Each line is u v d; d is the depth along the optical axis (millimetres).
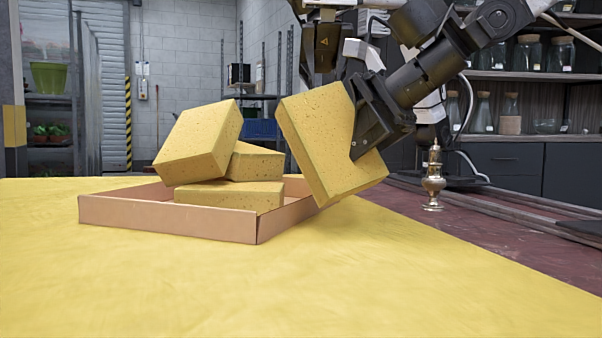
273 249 646
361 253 638
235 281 521
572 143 2863
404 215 898
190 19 8192
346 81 2919
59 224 773
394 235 740
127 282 516
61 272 547
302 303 465
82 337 393
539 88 3290
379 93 708
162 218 718
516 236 763
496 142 2721
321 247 661
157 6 8029
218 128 844
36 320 426
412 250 660
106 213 757
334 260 604
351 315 440
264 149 956
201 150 803
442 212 937
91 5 7700
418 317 441
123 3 7791
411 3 671
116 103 7930
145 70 8059
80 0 7660
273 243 676
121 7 7820
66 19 7623
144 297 475
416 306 466
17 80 2509
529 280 555
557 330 429
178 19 8138
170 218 712
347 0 818
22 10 7457
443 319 439
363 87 699
